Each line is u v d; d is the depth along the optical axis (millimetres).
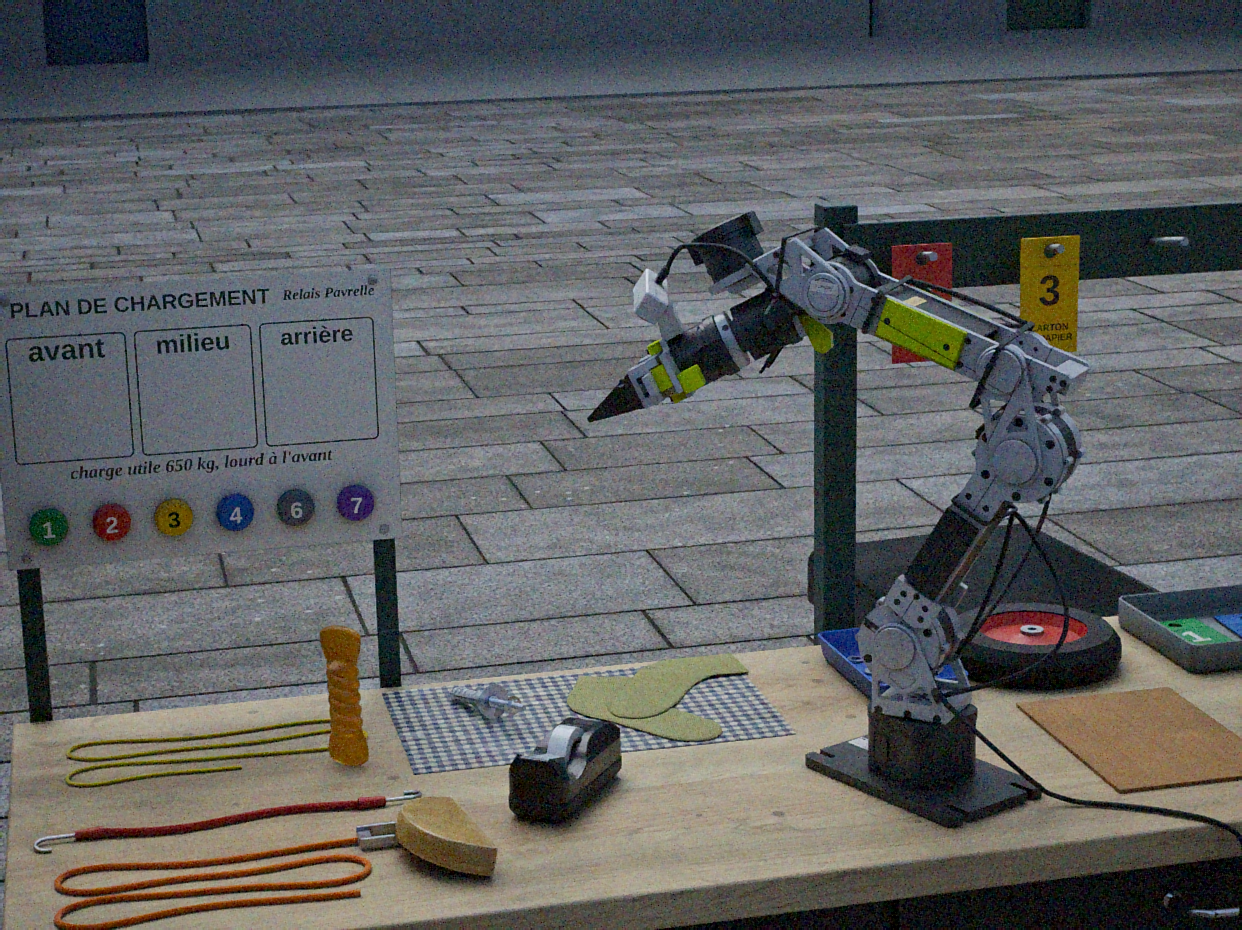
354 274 2418
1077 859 2098
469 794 2226
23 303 2343
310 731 2392
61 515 2398
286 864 2062
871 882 2052
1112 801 2179
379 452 2470
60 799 2234
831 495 2617
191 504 2435
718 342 2178
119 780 2272
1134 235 2622
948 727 2184
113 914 1978
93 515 2412
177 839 2133
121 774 2295
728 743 2346
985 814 2147
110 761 2330
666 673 2542
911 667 2173
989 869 2078
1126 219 2614
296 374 2428
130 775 2292
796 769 2273
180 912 1974
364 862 2064
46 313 2351
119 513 2404
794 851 2080
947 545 2128
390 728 2407
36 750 2364
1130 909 2191
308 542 2475
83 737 2398
